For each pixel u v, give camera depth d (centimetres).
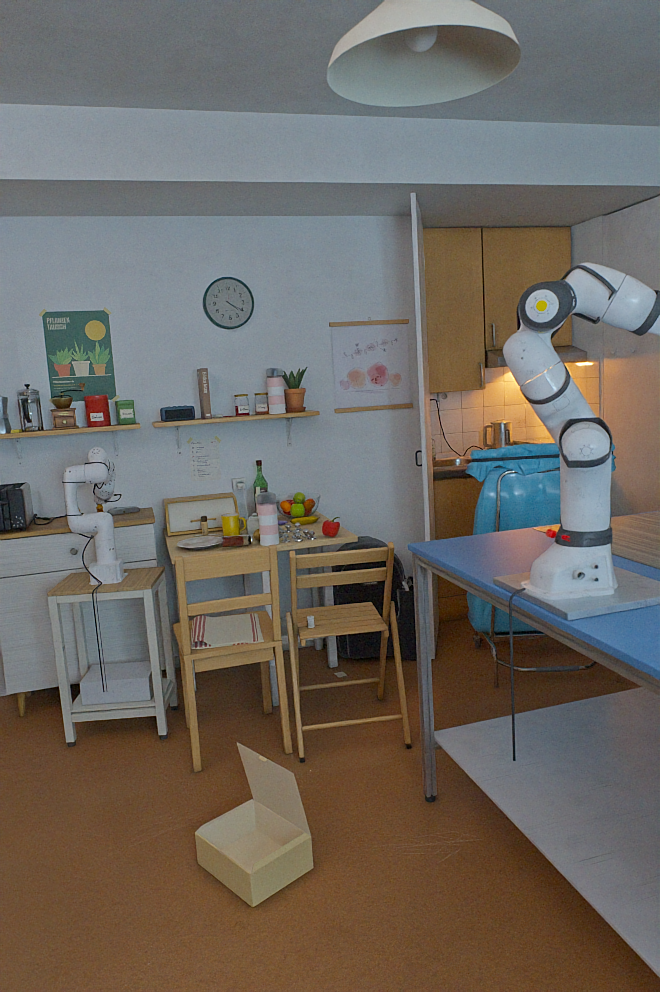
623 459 413.6
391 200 344.9
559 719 249.0
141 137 284.5
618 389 411.6
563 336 444.1
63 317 341.6
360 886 206.9
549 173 332.9
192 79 259.4
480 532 339.4
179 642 283.5
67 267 339.3
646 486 397.3
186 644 268.2
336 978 175.7
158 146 286.6
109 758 288.4
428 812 239.8
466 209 374.2
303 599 392.5
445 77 145.4
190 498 358.2
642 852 179.2
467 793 249.2
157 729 310.5
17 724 323.7
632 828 188.6
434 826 232.2
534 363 164.5
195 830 237.9
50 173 277.5
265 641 278.6
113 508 346.9
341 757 278.0
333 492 389.1
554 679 335.2
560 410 166.4
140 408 356.5
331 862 218.0
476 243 420.9
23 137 273.5
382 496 397.0
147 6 208.3
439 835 227.5
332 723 280.7
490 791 209.1
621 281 157.0
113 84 259.5
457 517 414.8
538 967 175.2
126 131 282.8
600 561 166.9
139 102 277.1
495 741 237.0
